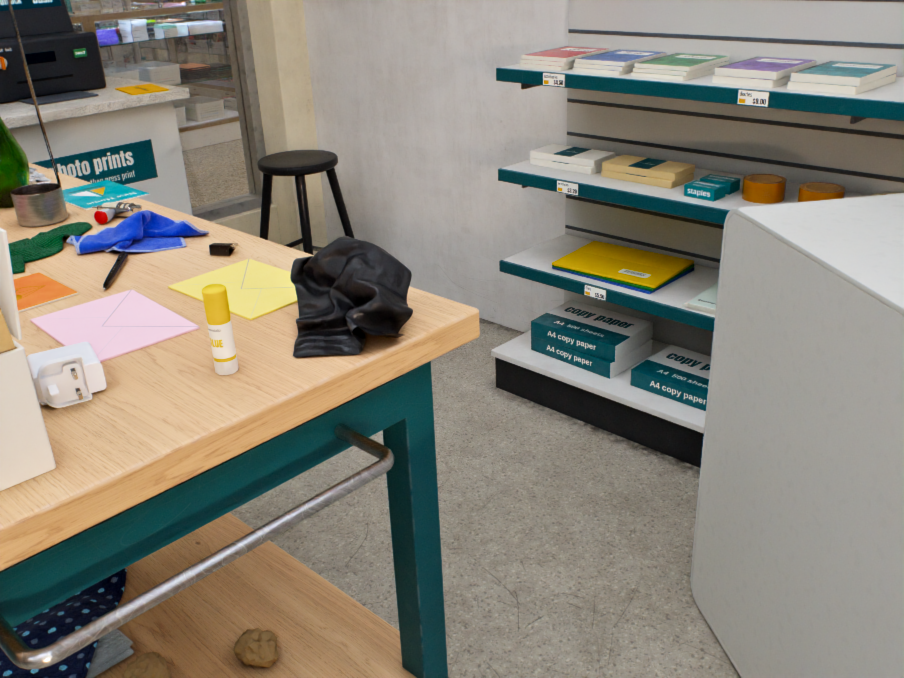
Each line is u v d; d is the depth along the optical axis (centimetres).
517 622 184.1
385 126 331.5
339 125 350.3
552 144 259.9
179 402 88.6
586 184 232.5
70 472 77.6
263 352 98.6
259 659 131.0
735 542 162.7
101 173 263.2
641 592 190.8
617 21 246.0
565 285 248.5
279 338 101.9
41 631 137.7
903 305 108.8
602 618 184.1
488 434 253.5
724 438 162.7
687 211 213.4
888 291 113.0
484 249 316.5
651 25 239.2
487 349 305.2
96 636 73.0
